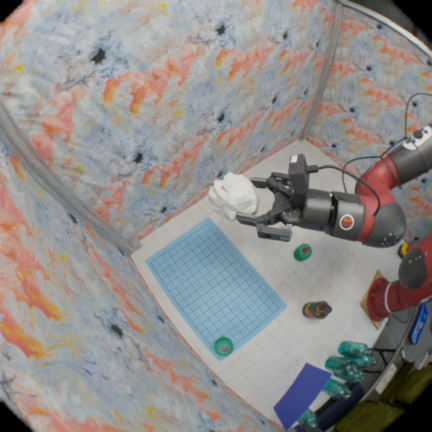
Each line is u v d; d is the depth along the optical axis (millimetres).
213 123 453
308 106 700
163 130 374
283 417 226
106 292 272
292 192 271
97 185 358
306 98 631
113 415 63
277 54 352
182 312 520
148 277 582
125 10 114
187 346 435
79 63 150
